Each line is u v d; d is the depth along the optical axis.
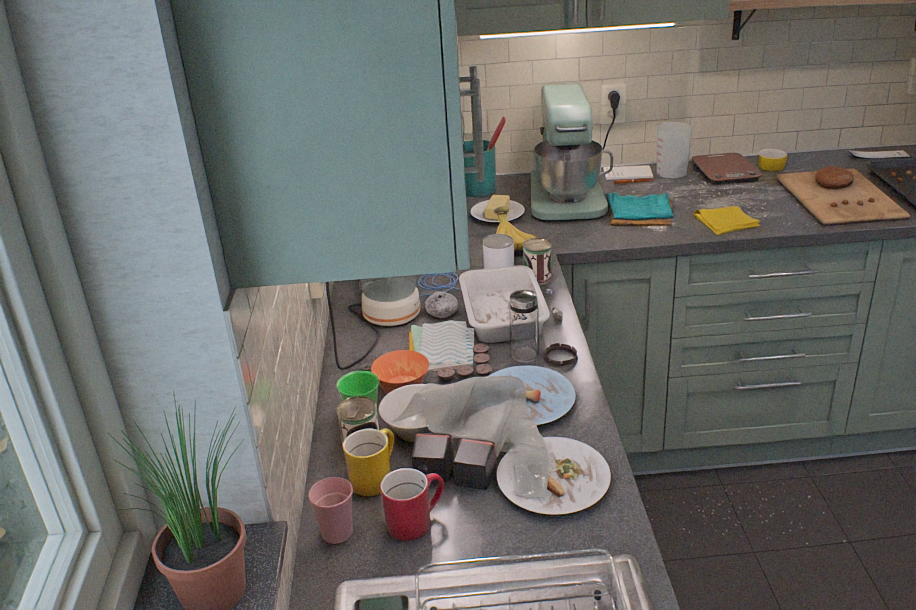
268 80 1.075
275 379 1.436
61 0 0.951
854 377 2.769
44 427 1.067
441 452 1.620
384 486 1.519
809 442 2.972
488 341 2.047
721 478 2.946
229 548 1.179
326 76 1.078
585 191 2.619
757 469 2.977
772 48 2.834
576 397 1.857
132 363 1.184
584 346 2.025
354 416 1.666
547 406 1.824
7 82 0.945
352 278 1.218
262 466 1.290
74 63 0.986
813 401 2.813
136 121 1.025
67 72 0.990
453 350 2.005
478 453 1.610
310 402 1.783
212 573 1.135
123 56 0.987
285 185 1.143
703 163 2.908
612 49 2.790
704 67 2.845
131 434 1.241
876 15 2.808
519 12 2.393
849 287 2.602
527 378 1.909
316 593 1.431
